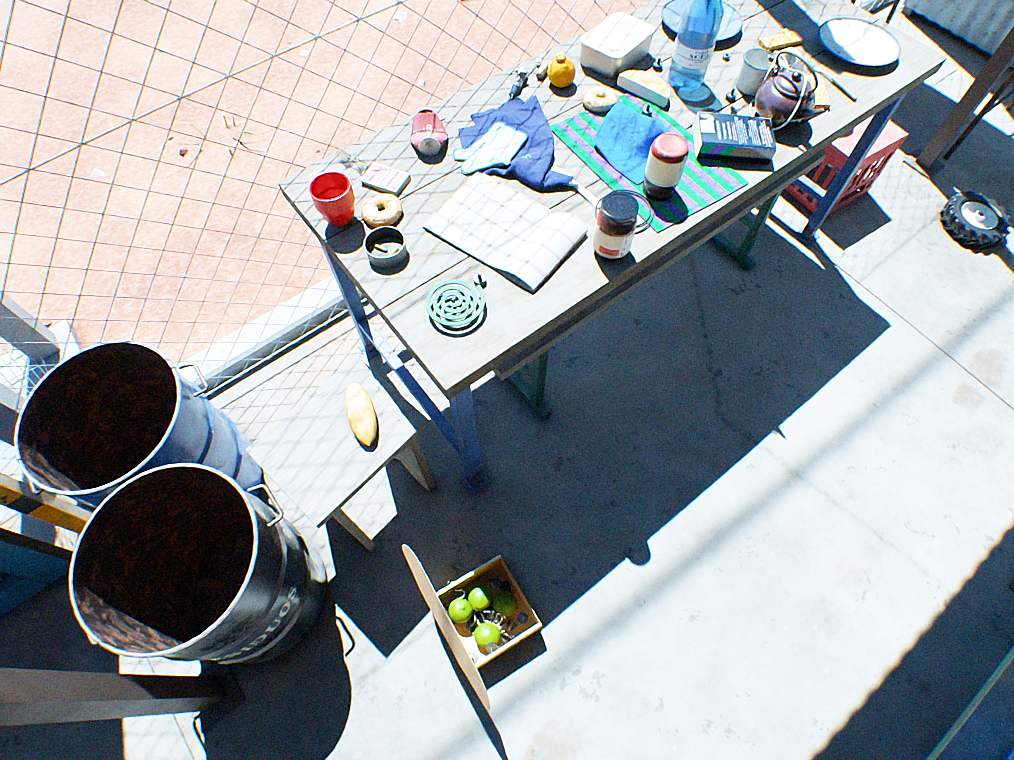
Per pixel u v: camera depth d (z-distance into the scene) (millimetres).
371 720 1454
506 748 1424
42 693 877
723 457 1777
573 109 1403
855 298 2051
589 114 1387
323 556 1647
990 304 2039
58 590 1600
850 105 1414
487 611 1549
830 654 1514
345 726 1448
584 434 1816
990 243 2133
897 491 1720
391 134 1366
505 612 1529
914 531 1663
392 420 1340
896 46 1500
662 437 1809
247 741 1430
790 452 1782
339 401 1363
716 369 1920
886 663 1500
